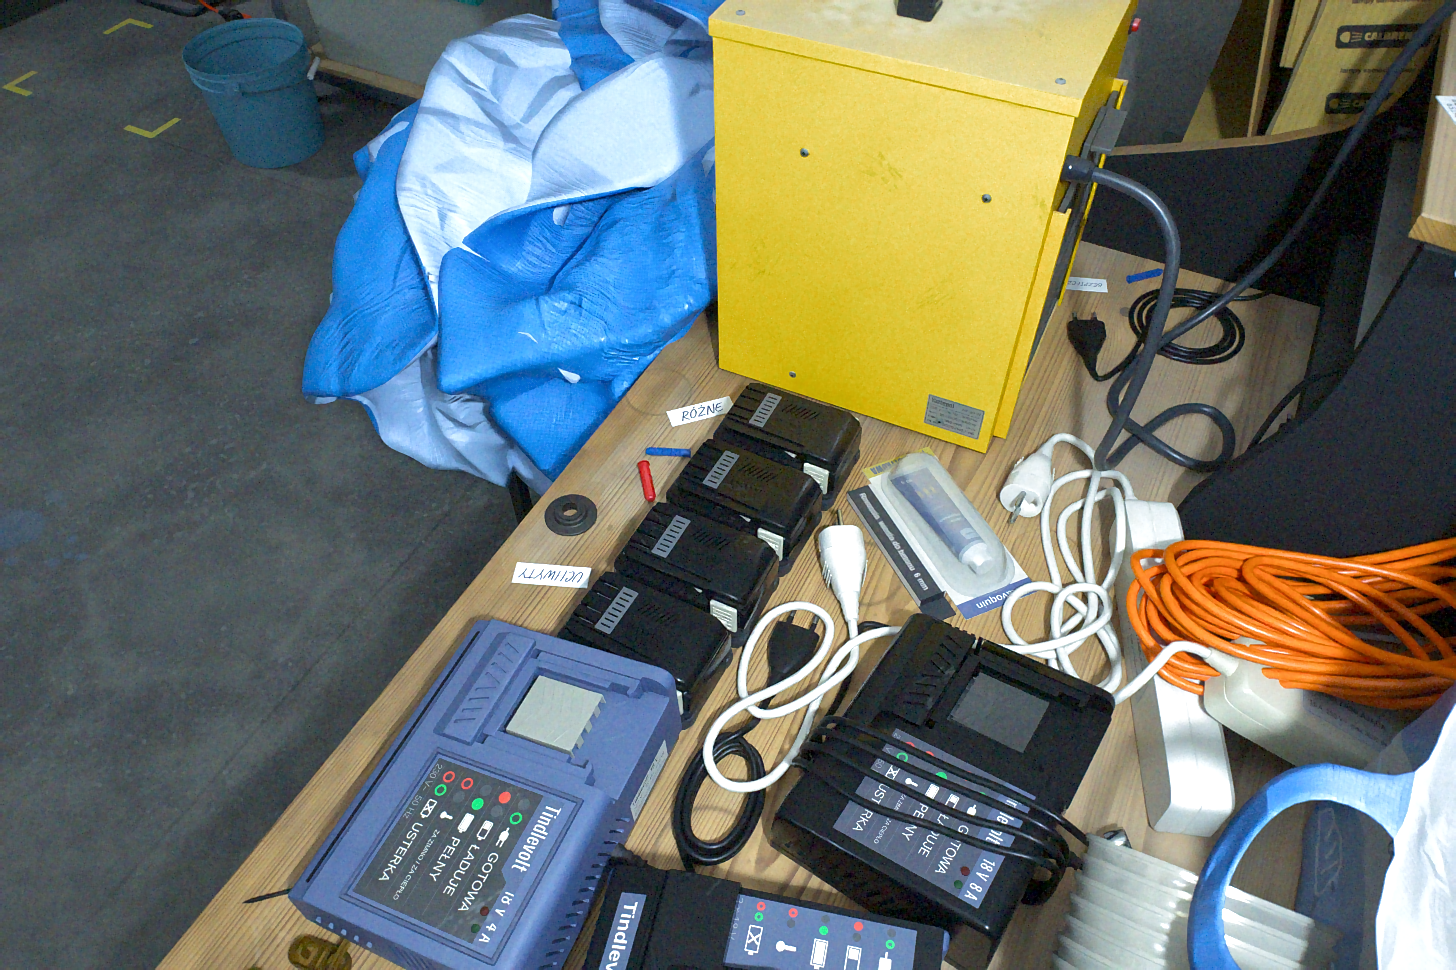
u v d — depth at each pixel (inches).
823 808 25.81
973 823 24.91
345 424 79.13
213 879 57.03
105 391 81.63
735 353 38.33
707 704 30.73
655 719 26.98
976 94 27.30
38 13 122.57
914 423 36.85
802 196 32.10
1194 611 28.00
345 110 108.15
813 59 28.71
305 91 98.70
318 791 29.09
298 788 60.38
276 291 89.35
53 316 87.47
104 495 74.78
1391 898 17.58
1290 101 39.02
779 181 32.08
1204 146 39.92
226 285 89.92
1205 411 37.92
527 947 23.03
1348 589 30.09
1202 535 33.30
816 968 22.77
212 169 101.35
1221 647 26.81
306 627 67.45
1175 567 28.51
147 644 66.72
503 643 28.44
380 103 108.98
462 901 23.78
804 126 30.33
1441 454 27.52
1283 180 39.23
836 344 35.82
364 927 23.73
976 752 26.43
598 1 51.97
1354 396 27.54
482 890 23.88
